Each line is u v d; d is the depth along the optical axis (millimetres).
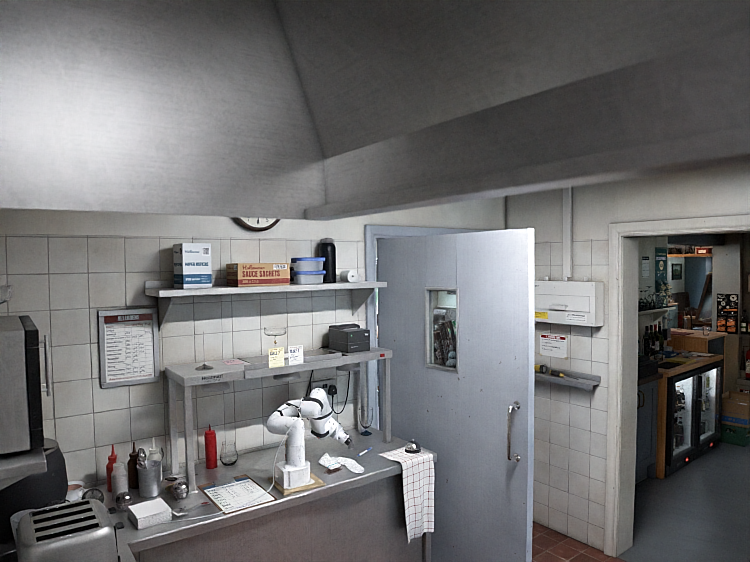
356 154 921
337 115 925
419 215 3335
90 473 2228
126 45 790
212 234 2544
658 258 5283
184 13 842
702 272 12665
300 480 2233
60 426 2158
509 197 3804
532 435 2299
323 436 2591
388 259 3046
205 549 1967
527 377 2278
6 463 1176
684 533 3418
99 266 2245
